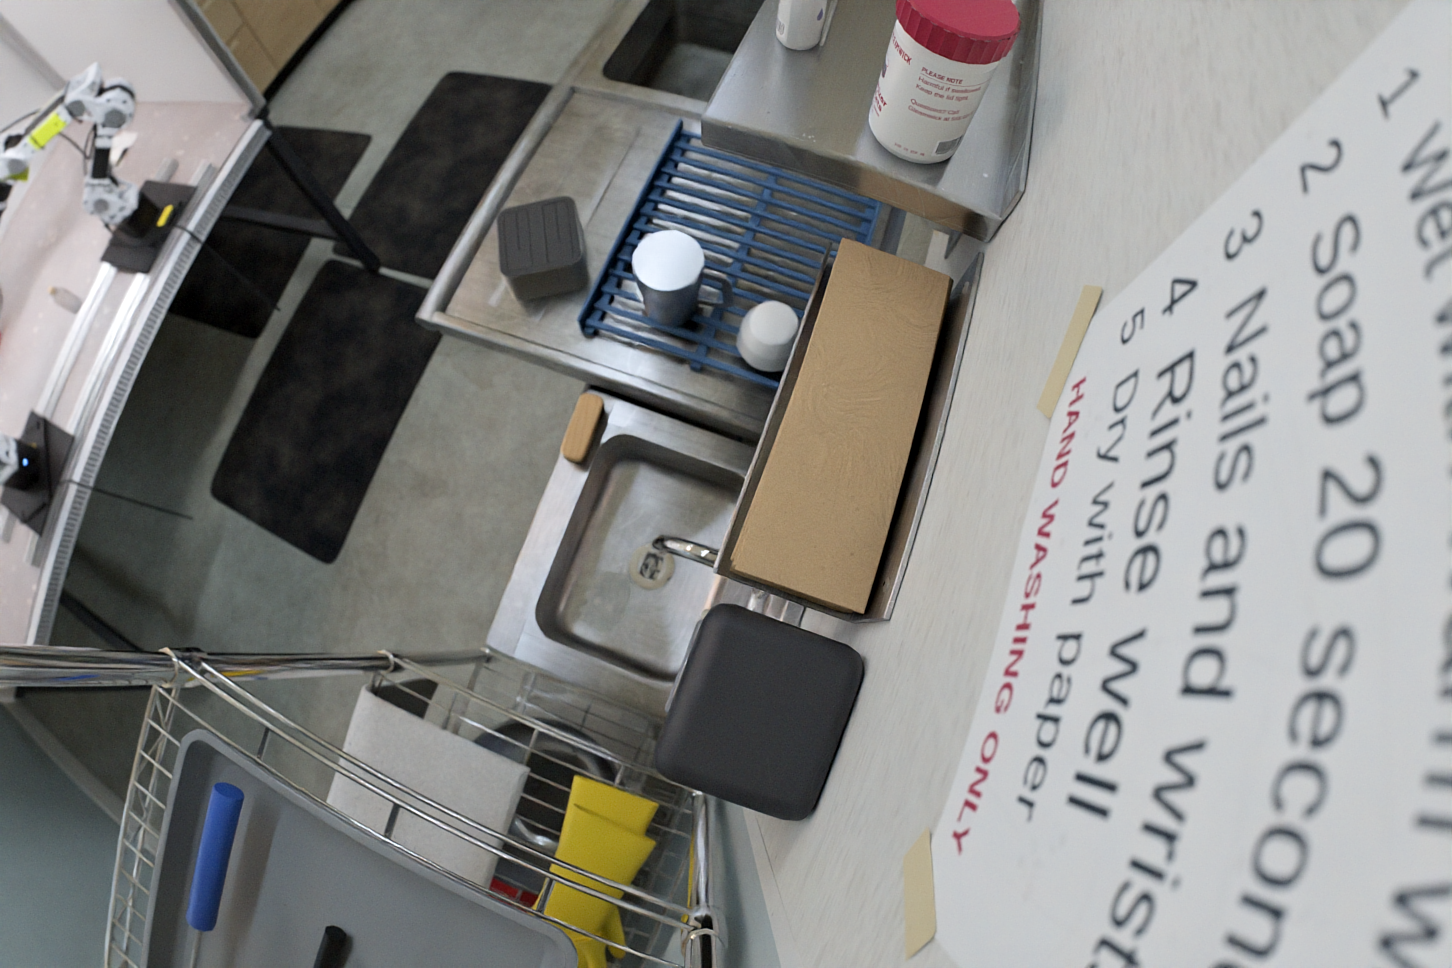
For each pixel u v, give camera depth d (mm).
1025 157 329
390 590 1717
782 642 341
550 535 879
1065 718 136
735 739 330
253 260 1959
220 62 1005
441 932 337
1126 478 144
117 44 981
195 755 341
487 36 2184
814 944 236
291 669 528
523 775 711
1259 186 106
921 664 264
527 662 843
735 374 884
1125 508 140
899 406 395
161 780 1575
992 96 376
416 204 1984
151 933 302
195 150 1167
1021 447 235
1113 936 85
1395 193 63
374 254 1885
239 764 333
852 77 378
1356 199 73
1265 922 56
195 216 1123
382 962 331
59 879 1039
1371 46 65
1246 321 107
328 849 348
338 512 1756
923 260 644
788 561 375
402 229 1963
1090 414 179
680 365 907
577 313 927
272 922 334
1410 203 59
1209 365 118
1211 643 94
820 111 370
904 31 283
